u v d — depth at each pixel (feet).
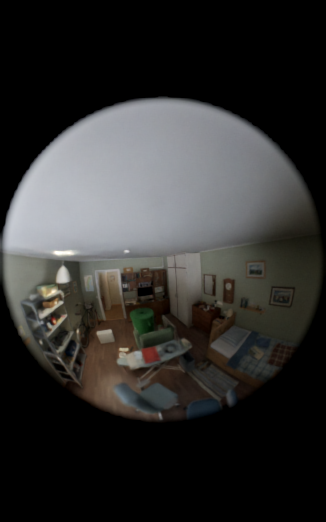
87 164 0.416
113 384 2.191
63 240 2.012
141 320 7.153
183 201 1.289
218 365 3.414
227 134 0.205
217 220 1.968
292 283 2.170
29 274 1.914
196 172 0.712
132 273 12.296
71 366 1.680
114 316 11.732
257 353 2.043
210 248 7.644
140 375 3.387
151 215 1.702
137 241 3.689
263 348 2.120
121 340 7.016
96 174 0.573
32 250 1.728
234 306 6.092
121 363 2.573
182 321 9.802
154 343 4.387
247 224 2.010
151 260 13.491
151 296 13.152
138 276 12.106
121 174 0.676
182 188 0.992
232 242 4.939
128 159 0.517
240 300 5.664
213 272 8.340
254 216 1.481
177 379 3.049
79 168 0.412
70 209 0.927
